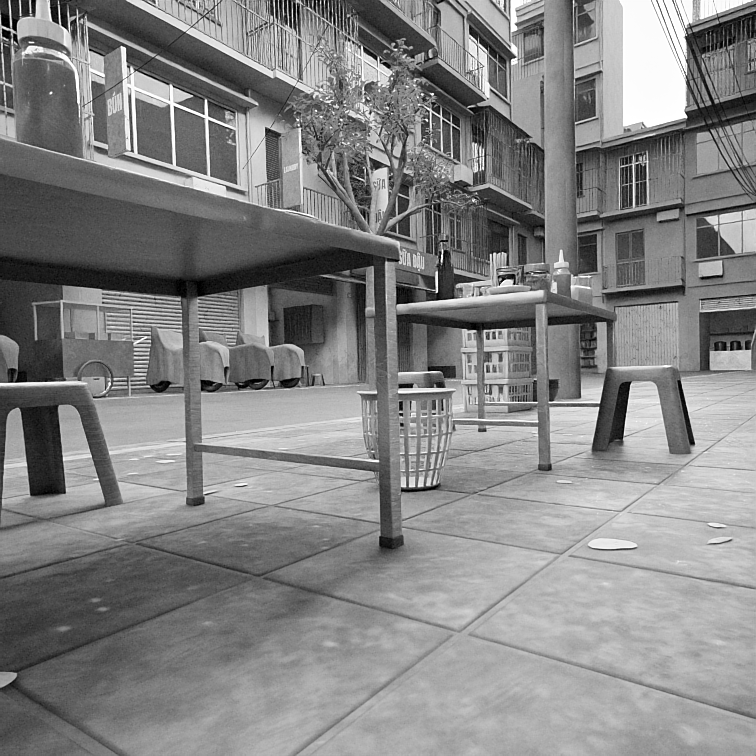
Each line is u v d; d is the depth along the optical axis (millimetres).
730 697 480
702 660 538
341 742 428
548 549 868
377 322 886
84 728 461
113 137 9173
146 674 536
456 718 453
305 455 1002
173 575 796
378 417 890
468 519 1048
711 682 502
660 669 523
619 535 927
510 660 539
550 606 661
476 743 423
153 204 585
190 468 1216
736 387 6441
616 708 463
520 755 410
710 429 2399
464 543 901
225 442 2355
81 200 656
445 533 963
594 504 1140
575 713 457
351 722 453
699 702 477
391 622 626
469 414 3495
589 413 3351
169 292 1211
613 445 1982
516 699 477
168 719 466
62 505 1263
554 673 515
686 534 926
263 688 505
